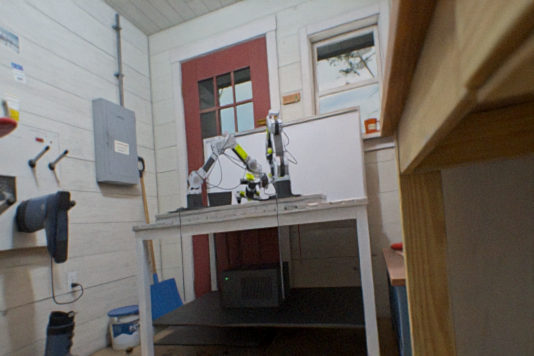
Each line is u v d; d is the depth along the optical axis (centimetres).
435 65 30.4
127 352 217.2
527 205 70.1
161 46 309.1
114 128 250.0
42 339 194.6
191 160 296.9
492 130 63.4
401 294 116.9
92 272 232.0
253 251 274.9
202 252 292.1
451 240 74.9
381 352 178.9
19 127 183.4
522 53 16.1
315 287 234.1
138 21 292.0
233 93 282.9
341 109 234.5
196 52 293.1
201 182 180.8
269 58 268.6
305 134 245.4
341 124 236.3
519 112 62.0
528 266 70.0
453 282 74.7
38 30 208.5
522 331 70.3
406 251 70.2
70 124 223.8
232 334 230.8
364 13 242.5
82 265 224.4
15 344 181.2
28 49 201.3
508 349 71.1
